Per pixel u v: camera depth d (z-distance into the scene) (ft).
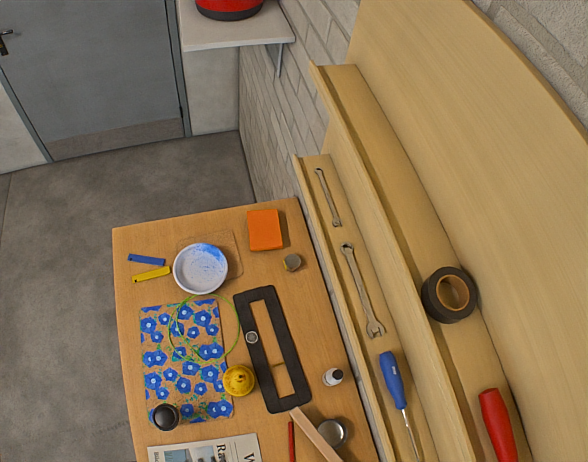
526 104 0.900
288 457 2.639
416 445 1.689
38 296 5.707
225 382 2.747
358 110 1.711
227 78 6.762
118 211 6.755
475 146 1.158
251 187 7.367
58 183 6.903
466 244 1.303
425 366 1.728
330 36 2.284
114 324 5.699
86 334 5.537
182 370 2.880
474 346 1.194
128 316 3.054
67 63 5.283
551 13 0.773
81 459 4.528
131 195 6.964
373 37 1.655
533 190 0.943
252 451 2.626
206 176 7.381
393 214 1.432
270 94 4.381
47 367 5.144
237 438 2.665
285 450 2.666
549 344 0.938
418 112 1.449
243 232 3.604
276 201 3.825
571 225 0.825
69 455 4.518
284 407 2.822
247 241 3.561
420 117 1.443
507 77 0.943
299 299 3.332
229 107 7.449
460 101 1.181
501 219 1.098
